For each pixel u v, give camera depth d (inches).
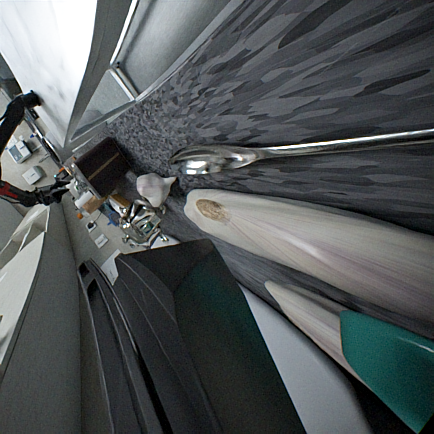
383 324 3.66
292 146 2.34
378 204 2.82
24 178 76.35
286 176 2.96
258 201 2.99
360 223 2.47
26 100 12.27
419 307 2.28
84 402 12.05
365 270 2.35
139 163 7.69
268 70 2.29
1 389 8.71
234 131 2.81
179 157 4.41
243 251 5.37
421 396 3.40
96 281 2.30
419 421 3.29
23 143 70.23
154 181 5.89
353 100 2.25
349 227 2.44
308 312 4.28
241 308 1.98
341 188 2.82
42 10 4.17
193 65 2.62
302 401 5.85
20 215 71.76
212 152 3.25
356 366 3.54
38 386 9.99
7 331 9.97
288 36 2.15
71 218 45.94
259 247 2.97
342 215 2.59
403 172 2.52
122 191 14.34
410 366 3.50
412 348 3.56
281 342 6.27
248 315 2.00
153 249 2.06
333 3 2.02
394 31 2.01
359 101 2.24
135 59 25.59
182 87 2.92
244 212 2.91
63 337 12.24
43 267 14.06
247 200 3.08
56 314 12.37
